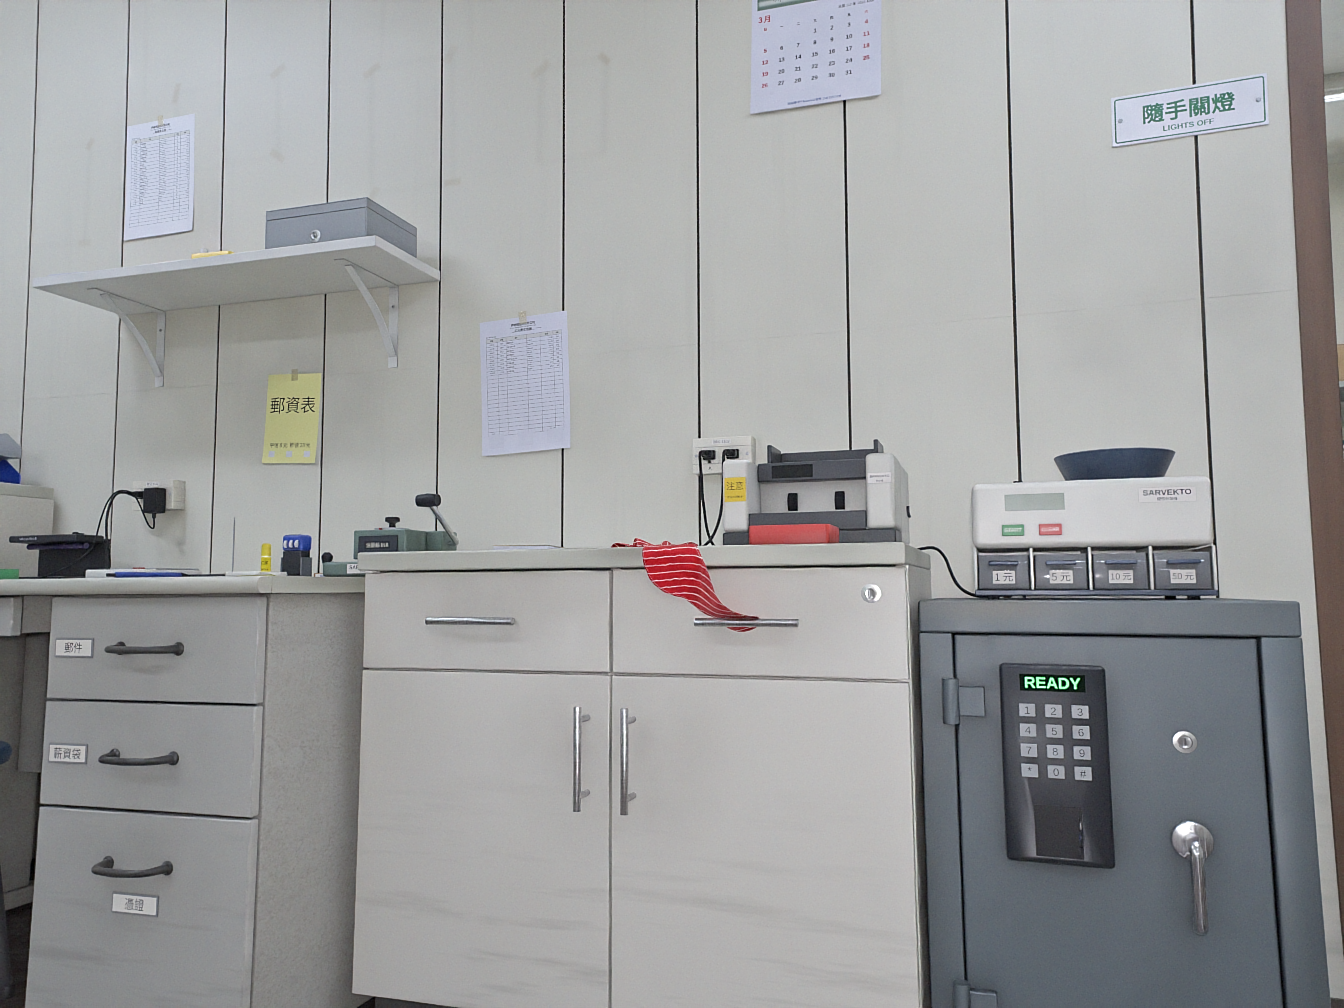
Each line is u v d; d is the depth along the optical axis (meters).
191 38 2.492
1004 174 1.840
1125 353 1.749
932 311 1.860
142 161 2.510
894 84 1.919
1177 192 1.745
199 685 1.482
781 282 1.958
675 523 1.987
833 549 1.370
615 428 2.046
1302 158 1.683
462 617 1.523
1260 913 1.234
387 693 1.599
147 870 1.446
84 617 1.562
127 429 2.457
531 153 2.162
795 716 1.388
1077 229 1.791
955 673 1.370
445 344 2.191
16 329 2.599
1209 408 1.702
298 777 1.529
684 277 2.024
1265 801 1.241
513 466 2.113
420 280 2.202
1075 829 1.281
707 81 2.044
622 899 1.446
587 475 2.057
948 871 1.346
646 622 1.469
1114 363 1.753
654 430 2.018
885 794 1.341
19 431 2.567
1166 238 1.744
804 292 1.942
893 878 1.329
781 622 1.361
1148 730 1.287
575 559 1.492
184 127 2.476
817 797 1.369
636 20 2.107
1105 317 1.764
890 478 1.536
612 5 2.128
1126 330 1.752
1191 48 1.760
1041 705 1.305
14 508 2.386
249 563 2.309
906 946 1.317
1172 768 1.275
